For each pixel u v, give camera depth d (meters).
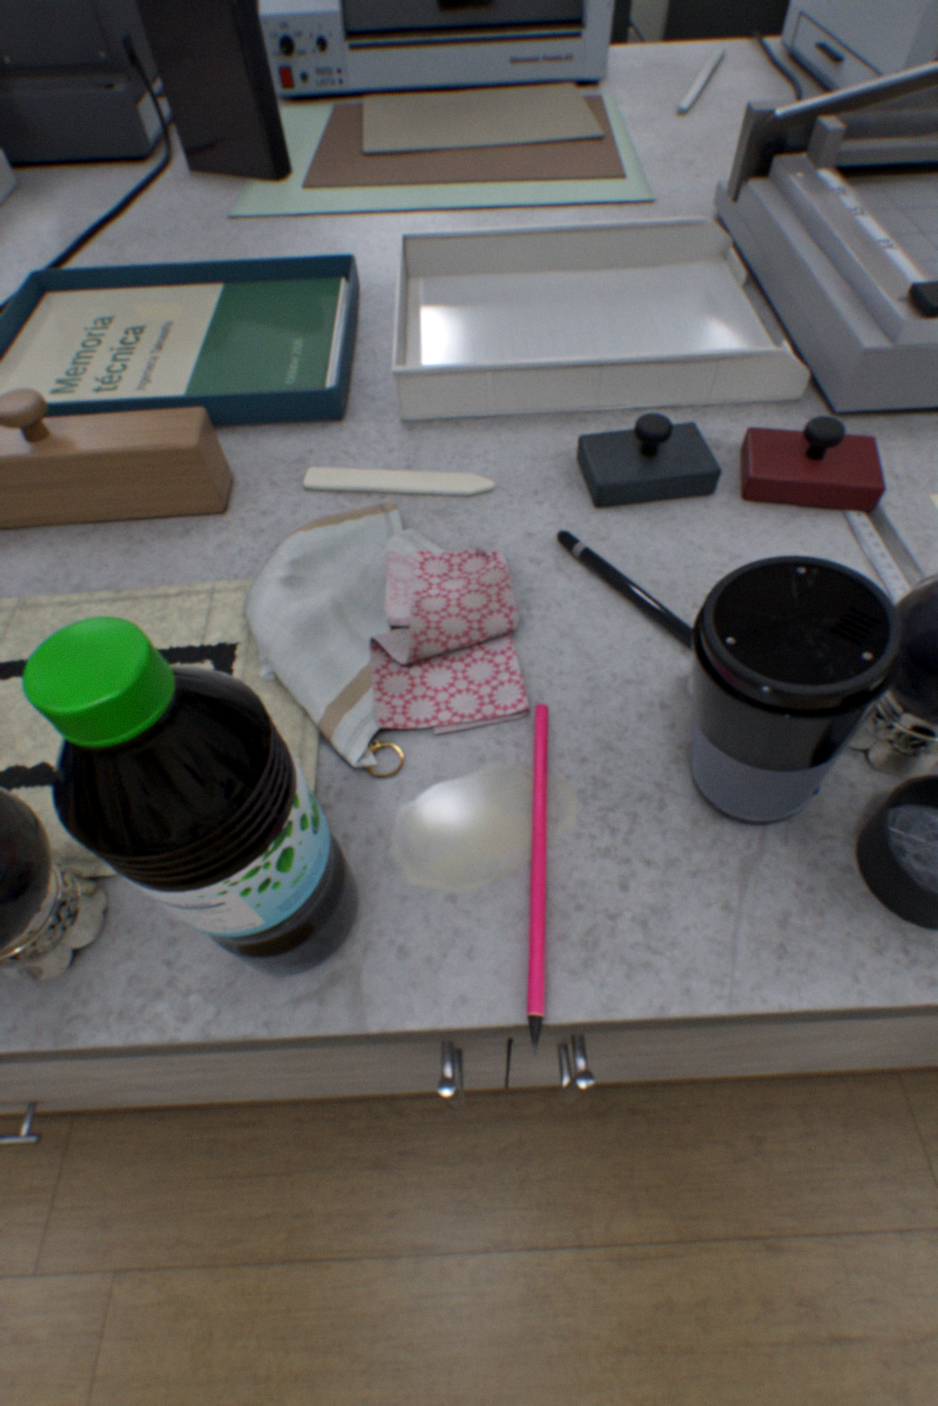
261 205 0.806
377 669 0.405
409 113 0.961
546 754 0.364
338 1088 0.864
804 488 0.465
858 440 0.482
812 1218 0.953
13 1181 1.005
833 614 0.256
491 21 0.985
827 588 0.264
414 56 0.987
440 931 0.319
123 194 0.841
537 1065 0.732
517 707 0.381
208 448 0.466
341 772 0.369
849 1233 0.943
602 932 0.316
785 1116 1.023
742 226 0.680
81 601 0.445
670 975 0.305
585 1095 1.046
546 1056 0.665
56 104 0.846
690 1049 0.668
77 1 0.799
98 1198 0.991
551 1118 1.030
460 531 0.475
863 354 0.489
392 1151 1.013
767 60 1.076
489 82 1.015
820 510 0.476
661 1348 0.882
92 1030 0.299
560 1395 0.860
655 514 0.479
